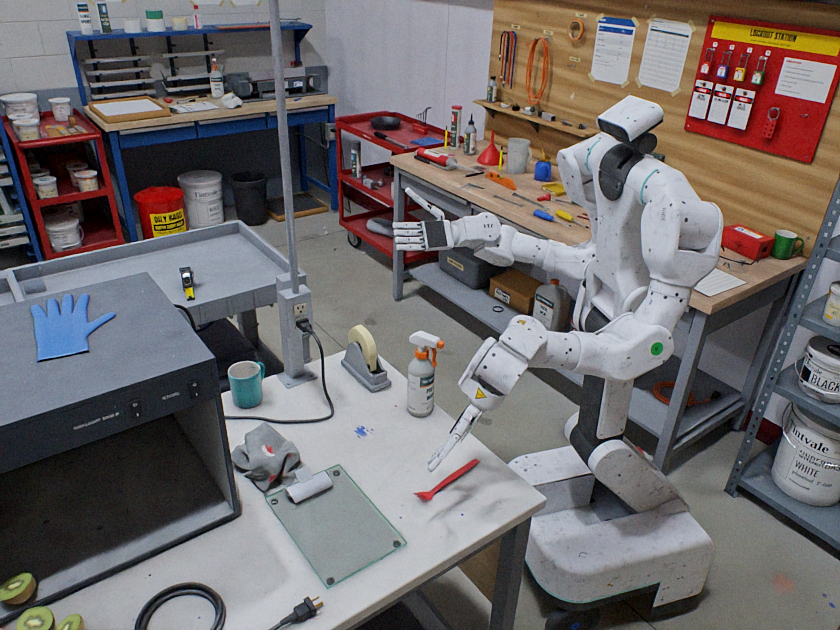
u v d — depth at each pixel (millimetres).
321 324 3722
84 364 1097
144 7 4300
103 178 4155
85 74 4262
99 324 1201
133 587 1182
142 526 1278
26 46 4004
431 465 1242
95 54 4247
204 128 4303
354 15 4744
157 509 1316
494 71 3667
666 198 1326
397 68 4502
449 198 3270
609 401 1830
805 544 2458
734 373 3039
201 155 4957
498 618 1608
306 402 1667
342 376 1771
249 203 4799
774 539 2475
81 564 1196
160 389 1092
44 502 1321
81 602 1152
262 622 1132
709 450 2903
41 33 4022
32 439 994
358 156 4341
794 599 2246
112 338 1169
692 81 2740
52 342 1144
